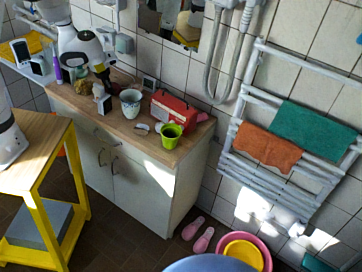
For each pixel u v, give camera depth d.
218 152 1.664
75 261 1.763
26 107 2.307
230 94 1.399
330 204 1.427
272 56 1.183
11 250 1.623
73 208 1.770
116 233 1.906
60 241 1.653
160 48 1.484
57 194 2.055
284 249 1.810
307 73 1.142
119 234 1.904
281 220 1.682
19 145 1.204
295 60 1.042
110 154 1.617
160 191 1.532
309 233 1.615
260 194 1.519
